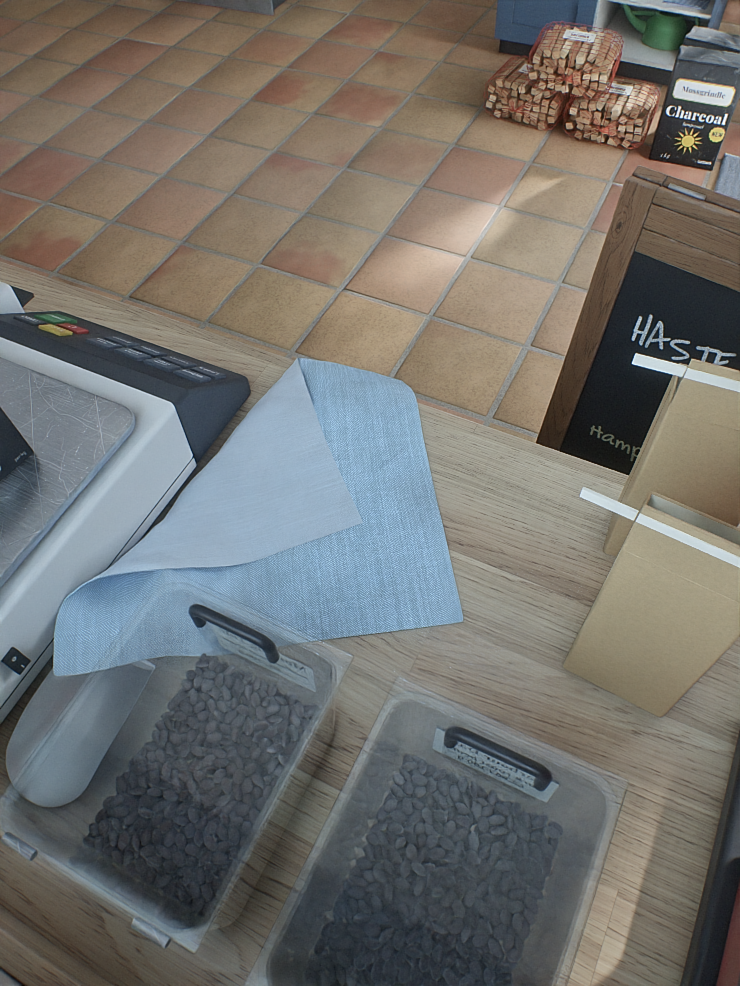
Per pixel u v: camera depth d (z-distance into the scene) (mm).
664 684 537
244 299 2245
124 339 765
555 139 2704
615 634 522
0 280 932
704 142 2484
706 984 444
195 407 684
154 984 489
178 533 669
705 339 1019
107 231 2479
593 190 2509
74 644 592
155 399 658
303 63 3130
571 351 1151
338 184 2582
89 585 619
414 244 2371
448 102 2889
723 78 2306
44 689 580
